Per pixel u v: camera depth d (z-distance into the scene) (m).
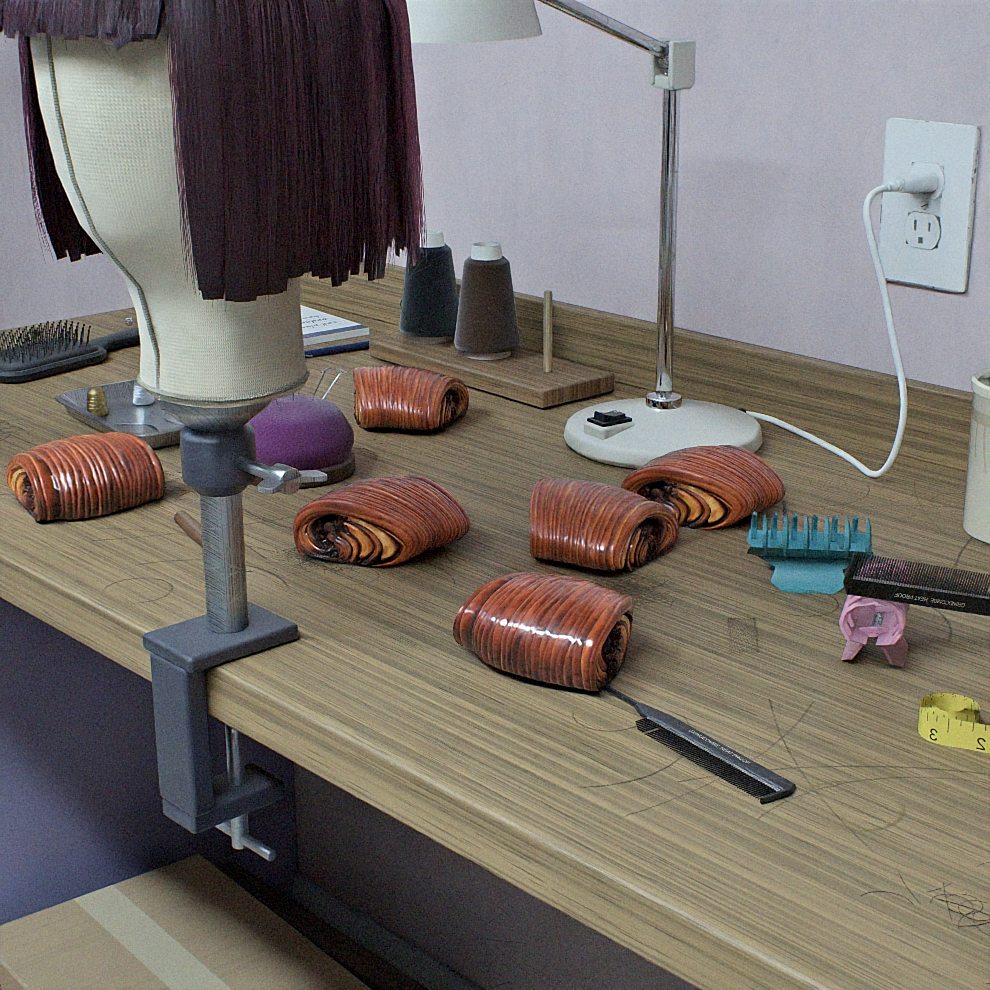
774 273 1.528
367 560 1.211
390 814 0.955
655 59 1.384
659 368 1.456
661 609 1.140
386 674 1.048
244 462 1.031
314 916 2.117
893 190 1.358
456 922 2.091
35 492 1.291
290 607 1.147
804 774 0.926
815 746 0.956
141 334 1.024
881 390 1.447
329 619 1.128
